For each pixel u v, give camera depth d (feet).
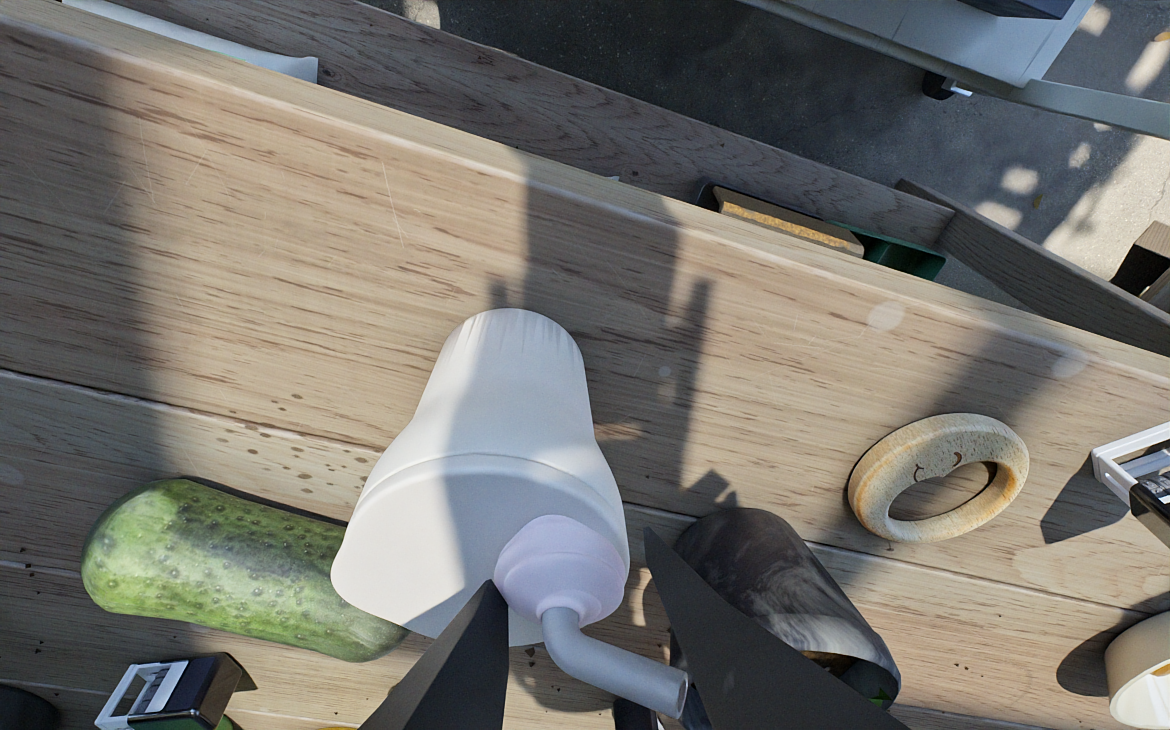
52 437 0.783
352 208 0.600
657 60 2.845
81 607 1.014
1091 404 0.761
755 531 0.814
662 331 0.691
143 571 0.703
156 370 0.719
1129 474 0.816
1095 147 3.101
